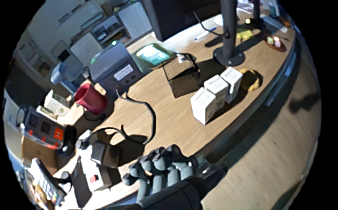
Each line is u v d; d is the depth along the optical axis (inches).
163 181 5.51
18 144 21.78
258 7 11.00
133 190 9.66
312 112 25.00
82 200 10.34
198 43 16.49
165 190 3.02
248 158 34.77
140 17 85.41
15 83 54.34
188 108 11.93
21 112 30.69
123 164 11.26
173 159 4.55
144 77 16.35
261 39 13.11
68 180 11.99
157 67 15.72
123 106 15.02
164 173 5.84
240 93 10.73
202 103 8.00
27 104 82.23
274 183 25.61
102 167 11.19
